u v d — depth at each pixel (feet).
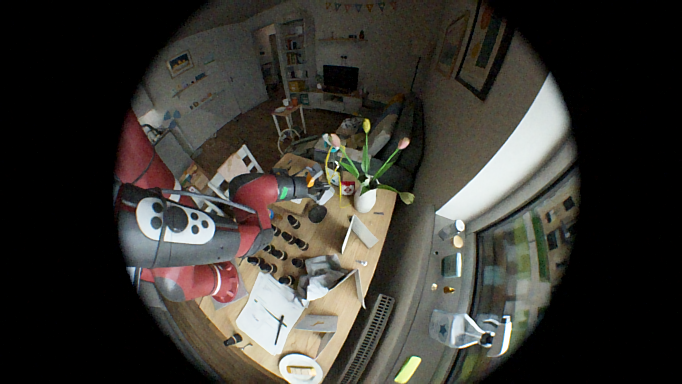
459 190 1.249
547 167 0.428
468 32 1.002
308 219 2.033
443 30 2.564
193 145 6.465
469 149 1.201
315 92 7.487
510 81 0.489
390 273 2.415
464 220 1.520
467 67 1.210
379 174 1.687
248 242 0.659
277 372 0.719
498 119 0.723
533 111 0.346
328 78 7.161
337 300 1.424
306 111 8.916
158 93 2.431
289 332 1.120
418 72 5.466
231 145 6.847
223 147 6.777
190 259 0.311
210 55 4.322
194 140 6.415
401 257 2.264
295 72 7.775
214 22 2.441
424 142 3.436
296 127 6.871
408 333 0.897
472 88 1.075
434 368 0.570
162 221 0.209
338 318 1.289
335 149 1.823
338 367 1.089
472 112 1.190
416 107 4.422
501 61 0.511
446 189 1.568
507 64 0.459
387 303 1.454
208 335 1.705
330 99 7.945
